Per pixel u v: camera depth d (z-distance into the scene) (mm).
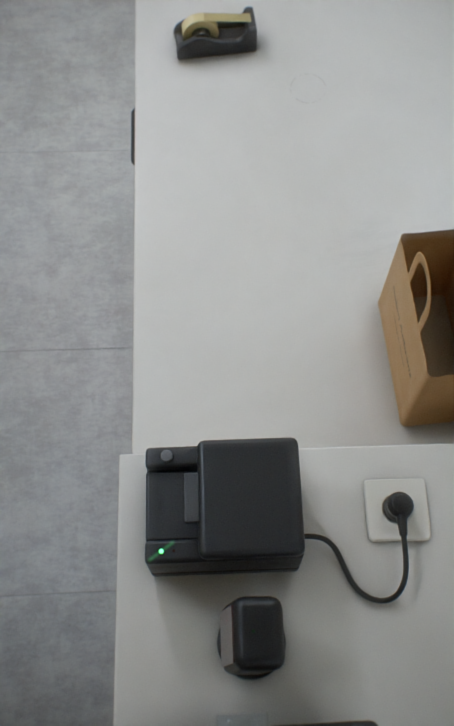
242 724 1079
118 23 2647
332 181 1563
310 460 1207
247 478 1062
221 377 1419
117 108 2531
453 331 1451
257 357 1433
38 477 2117
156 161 1576
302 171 1571
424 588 1144
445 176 1569
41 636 1980
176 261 1499
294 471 1067
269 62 1662
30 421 2171
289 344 1442
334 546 1149
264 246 1512
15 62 2588
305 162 1578
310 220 1533
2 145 2479
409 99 1632
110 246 2360
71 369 2224
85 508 2089
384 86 1643
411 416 1342
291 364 1429
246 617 1001
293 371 1424
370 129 1606
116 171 2451
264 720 1081
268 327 1454
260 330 1452
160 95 1631
